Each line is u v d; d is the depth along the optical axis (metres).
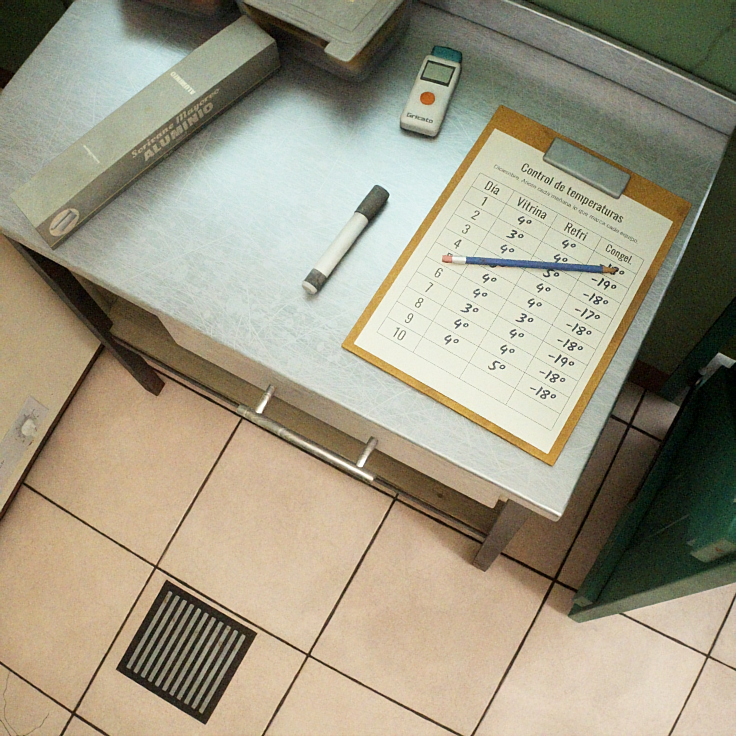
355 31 0.910
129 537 1.713
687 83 0.906
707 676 1.581
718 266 1.225
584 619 1.516
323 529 1.702
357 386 0.881
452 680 1.608
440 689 1.604
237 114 0.980
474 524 1.354
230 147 0.967
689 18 0.840
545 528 1.682
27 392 1.587
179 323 0.916
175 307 0.915
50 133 0.988
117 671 1.637
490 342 0.883
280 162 0.959
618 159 0.942
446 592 1.657
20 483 1.706
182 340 1.012
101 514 1.728
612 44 0.918
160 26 1.025
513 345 0.881
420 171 0.947
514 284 0.899
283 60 0.999
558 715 1.578
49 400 1.678
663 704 1.571
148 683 1.627
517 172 0.936
